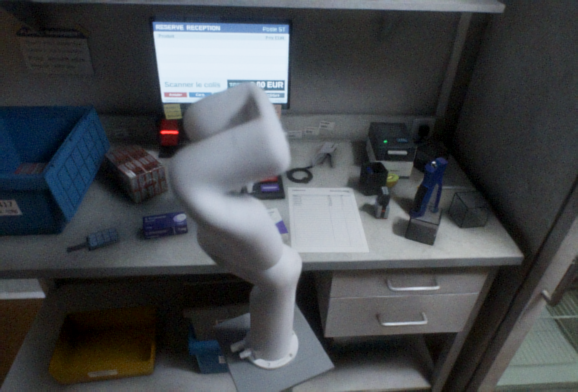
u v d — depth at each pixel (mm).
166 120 1422
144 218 1171
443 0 1160
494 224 1265
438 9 1139
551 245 1112
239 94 656
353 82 1523
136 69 1434
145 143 1557
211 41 1236
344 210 1287
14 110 1297
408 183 1419
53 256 1087
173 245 1137
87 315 1734
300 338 1019
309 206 1296
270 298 819
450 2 1143
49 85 1443
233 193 640
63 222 1156
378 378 1662
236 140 576
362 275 1187
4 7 1138
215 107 655
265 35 1239
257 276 803
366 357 1733
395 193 1370
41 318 1817
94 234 1144
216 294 1415
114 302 1900
